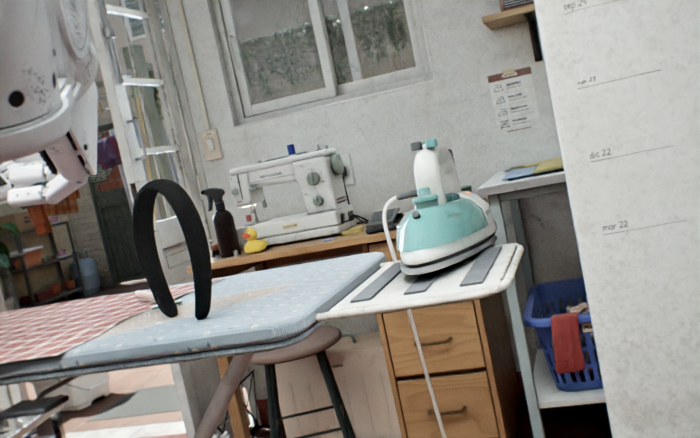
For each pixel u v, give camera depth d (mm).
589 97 698
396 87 2725
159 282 888
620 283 715
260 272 1114
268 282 997
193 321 825
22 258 8022
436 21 2617
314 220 2433
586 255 720
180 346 756
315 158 2428
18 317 1176
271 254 2352
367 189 2776
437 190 922
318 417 2673
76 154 539
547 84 2544
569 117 706
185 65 2907
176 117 2900
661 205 695
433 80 2648
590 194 711
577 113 703
